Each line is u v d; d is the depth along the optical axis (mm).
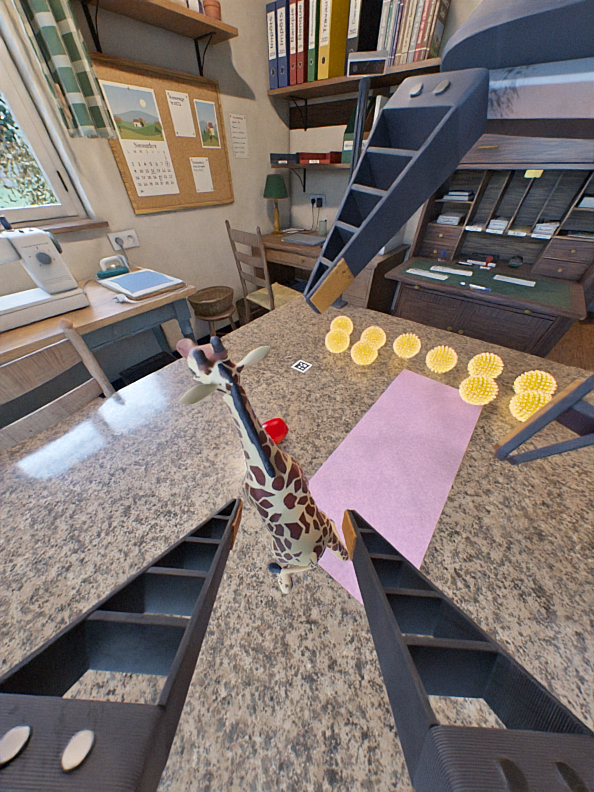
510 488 431
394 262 1845
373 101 1545
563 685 269
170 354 1757
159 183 1478
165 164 1461
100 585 336
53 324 990
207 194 1717
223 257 2029
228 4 1386
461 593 327
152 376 666
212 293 2093
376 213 88
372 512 401
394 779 229
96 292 1236
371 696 264
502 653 64
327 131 1855
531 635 297
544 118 80
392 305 2267
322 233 2161
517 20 68
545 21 65
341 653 288
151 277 1308
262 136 1854
